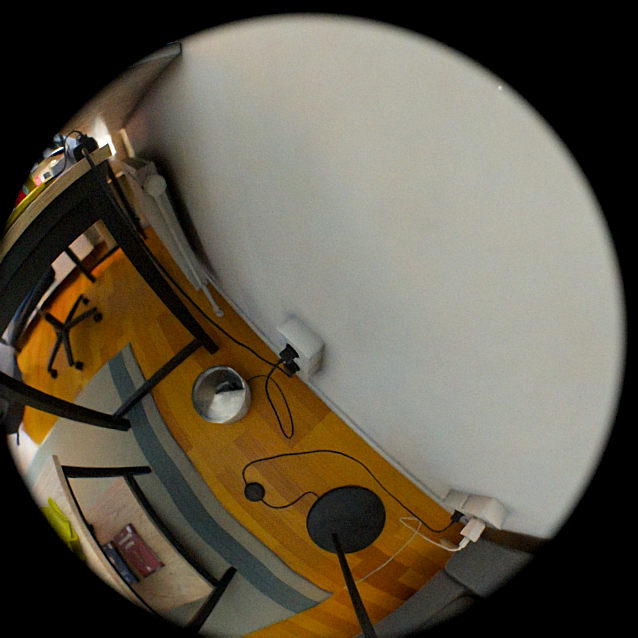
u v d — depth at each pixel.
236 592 0.321
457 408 0.191
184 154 0.271
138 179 0.317
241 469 0.569
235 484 0.543
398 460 0.522
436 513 0.471
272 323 0.558
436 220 0.102
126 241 0.281
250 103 0.114
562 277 0.052
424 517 0.471
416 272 0.140
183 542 0.407
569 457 0.068
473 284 0.108
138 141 0.441
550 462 0.092
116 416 0.514
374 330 0.232
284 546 0.443
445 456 0.279
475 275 0.103
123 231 0.263
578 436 0.059
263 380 0.715
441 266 0.120
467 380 0.158
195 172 0.293
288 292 0.345
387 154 0.092
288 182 0.170
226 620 0.225
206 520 0.464
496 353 0.118
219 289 0.836
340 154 0.114
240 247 0.375
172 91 0.139
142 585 0.185
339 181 0.133
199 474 0.543
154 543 0.297
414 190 0.099
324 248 0.204
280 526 0.480
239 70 0.083
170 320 0.828
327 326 0.318
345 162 0.117
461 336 0.140
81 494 0.388
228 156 0.198
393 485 0.541
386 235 0.139
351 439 0.622
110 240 1.048
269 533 0.466
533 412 0.103
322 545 0.432
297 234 0.220
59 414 0.287
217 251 0.522
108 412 0.606
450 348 0.156
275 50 0.057
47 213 0.117
